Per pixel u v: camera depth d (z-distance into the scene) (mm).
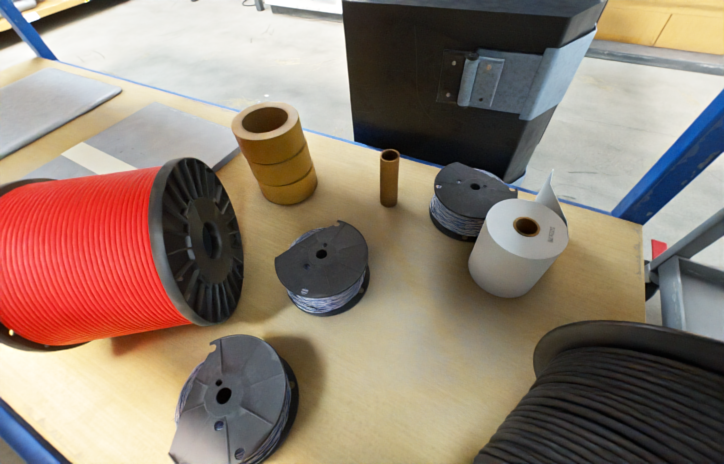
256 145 476
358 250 431
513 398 369
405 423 358
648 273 614
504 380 381
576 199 885
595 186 912
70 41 1809
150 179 326
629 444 163
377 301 453
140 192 314
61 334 328
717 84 1216
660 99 1171
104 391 395
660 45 1336
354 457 341
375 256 501
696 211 839
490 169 654
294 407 370
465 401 369
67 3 1904
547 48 456
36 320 309
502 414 359
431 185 594
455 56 505
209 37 1749
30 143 744
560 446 182
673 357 194
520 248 373
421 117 621
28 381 407
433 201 535
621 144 1022
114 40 1787
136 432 365
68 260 293
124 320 327
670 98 1172
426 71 549
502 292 438
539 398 228
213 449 298
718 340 171
